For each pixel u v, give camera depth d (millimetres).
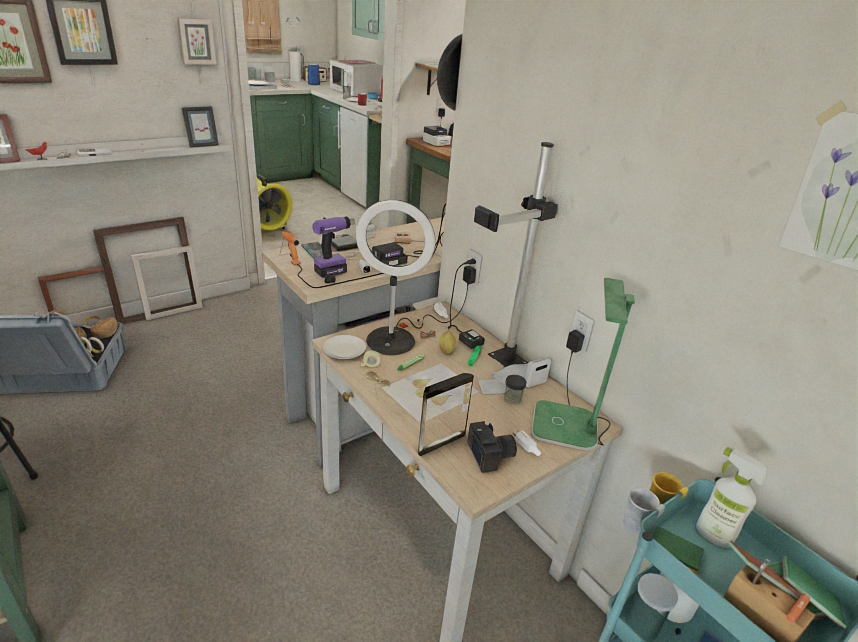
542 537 2132
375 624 1855
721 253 1308
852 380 1152
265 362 3066
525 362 1929
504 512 2297
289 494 2295
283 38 5678
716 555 1323
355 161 5137
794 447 1282
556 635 1868
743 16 1149
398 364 1877
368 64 5296
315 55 5946
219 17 2938
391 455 2529
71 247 3022
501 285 1977
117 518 2136
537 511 2133
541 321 1857
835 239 1113
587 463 1759
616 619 1407
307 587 1950
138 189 3087
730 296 1316
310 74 5610
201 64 2989
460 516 1455
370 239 2425
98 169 2929
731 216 1268
